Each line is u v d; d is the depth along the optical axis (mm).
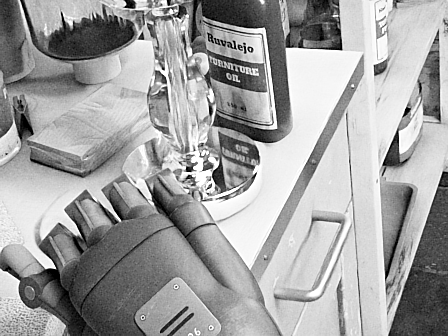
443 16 2076
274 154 914
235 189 833
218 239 587
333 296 1135
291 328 966
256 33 872
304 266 989
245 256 798
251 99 911
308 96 993
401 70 1873
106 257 584
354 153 1594
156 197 632
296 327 985
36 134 947
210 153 868
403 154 2208
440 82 2302
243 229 827
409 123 2193
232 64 904
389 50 1943
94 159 920
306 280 1000
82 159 909
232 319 558
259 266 806
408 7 2087
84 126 949
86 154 912
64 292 621
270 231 824
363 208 1644
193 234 587
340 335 1180
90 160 915
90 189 902
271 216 837
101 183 908
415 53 1920
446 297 2061
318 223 1022
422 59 1906
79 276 588
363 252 1692
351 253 1162
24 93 1068
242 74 902
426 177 2185
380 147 1668
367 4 1474
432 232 2240
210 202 827
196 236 586
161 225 589
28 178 930
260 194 865
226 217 840
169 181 631
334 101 979
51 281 627
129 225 590
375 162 1609
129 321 570
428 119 2376
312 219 998
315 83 1013
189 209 593
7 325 712
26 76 1100
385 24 1834
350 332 1190
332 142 1045
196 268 575
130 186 641
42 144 931
